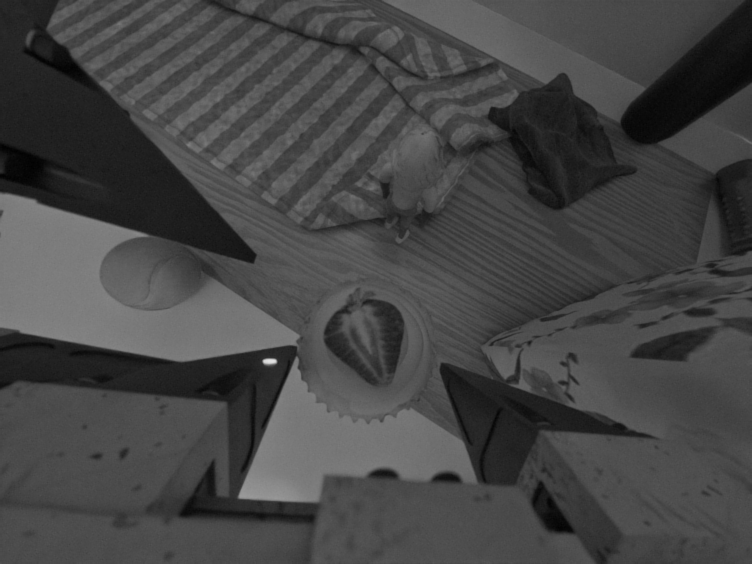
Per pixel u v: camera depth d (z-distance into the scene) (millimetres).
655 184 312
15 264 234
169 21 318
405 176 160
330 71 315
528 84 341
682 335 95
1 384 55
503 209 286
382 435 220
